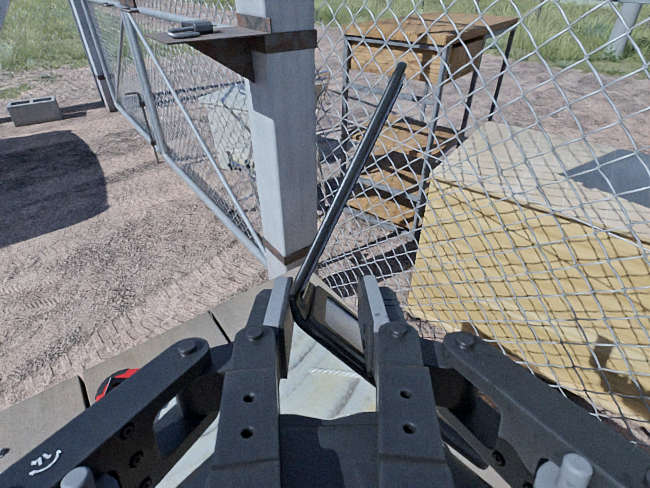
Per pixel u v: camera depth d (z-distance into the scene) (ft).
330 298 0.587
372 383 0.414
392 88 0.394
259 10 2.748
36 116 11.071
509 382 0.289
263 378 0.275
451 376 0.330
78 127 10.900
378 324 0.380
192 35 2.493
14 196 7.519
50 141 9.991
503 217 3.483
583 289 3.353
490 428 0.322
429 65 4.872
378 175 6.562
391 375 0.276
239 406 0.249
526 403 0.268
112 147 9.650
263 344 0.340
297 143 3.497
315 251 0.406
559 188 3.411
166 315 4.936
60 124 11.124
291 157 3.532
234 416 0.241
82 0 10.007
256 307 0.434
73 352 4.433
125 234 6.452
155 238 6.362
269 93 3.084
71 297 5.188
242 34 2.632
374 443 0.242
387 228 6.614
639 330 3.223
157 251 6.061
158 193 7.648
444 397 0.340
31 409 1.546
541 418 0.255
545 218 3.253
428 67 4.892
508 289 3.829
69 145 9.762
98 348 4.487
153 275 5.588
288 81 3.123
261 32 2.724
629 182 3.528
